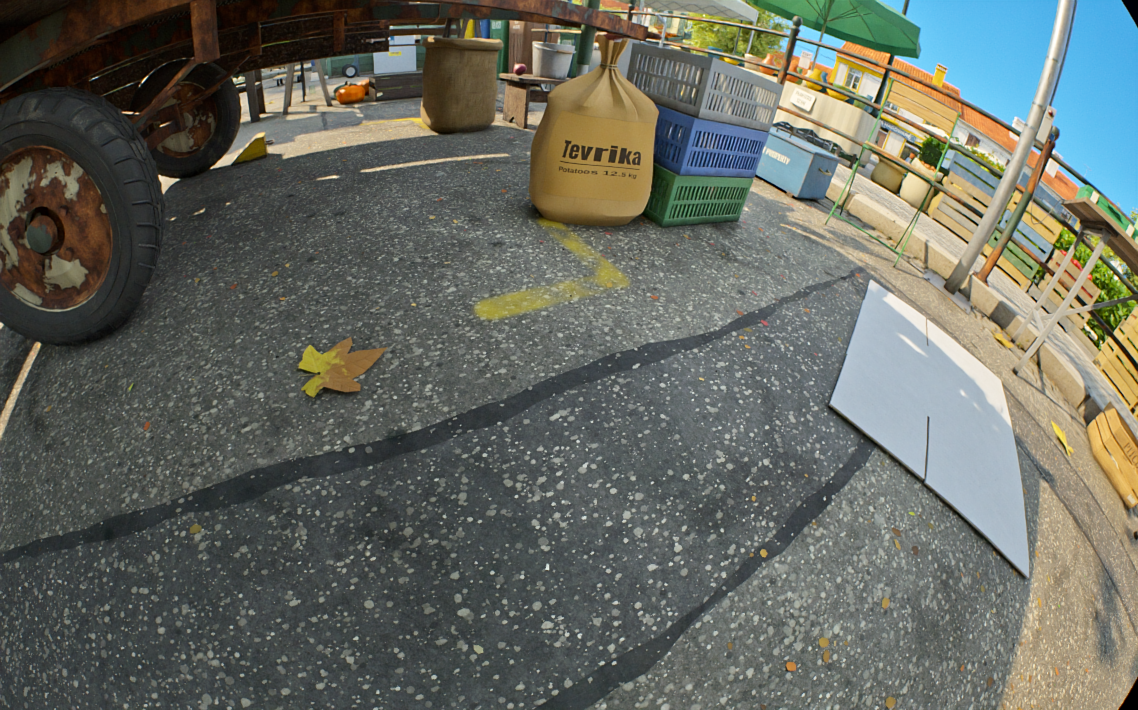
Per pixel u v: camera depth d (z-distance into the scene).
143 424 0.425
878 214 1.715
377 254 0.829
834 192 1.920
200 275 0.717
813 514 0.469
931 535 0.431
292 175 1.205
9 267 0.304
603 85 0.807
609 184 0.951
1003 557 0.373
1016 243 1.046
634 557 0.420
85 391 0.429
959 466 0.533
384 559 0.382
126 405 0.438
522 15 1.221
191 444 0.427
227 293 0.679
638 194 0.992
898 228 1.630
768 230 1.263
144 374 0.492
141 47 0.677
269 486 0.415
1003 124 0.893
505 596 0.373
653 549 0.428
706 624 0.360
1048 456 0.569
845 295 0.995
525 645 0.336
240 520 0.373
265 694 0.240
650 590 0.390
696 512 0.468
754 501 0.484
